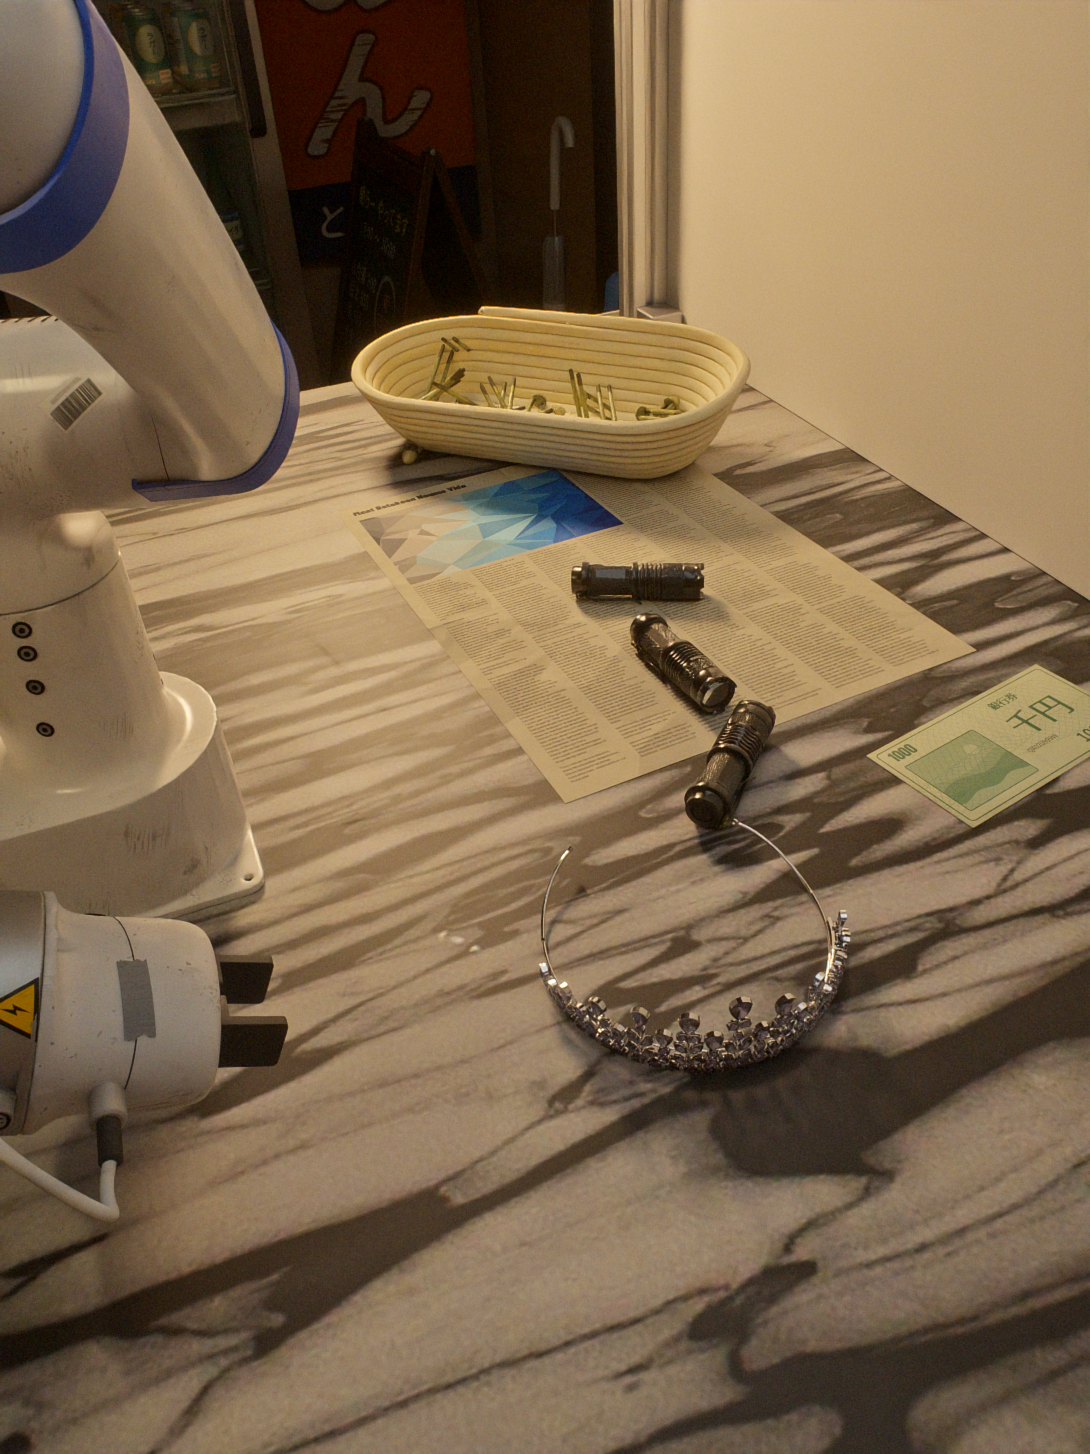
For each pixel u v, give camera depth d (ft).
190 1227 1.431
